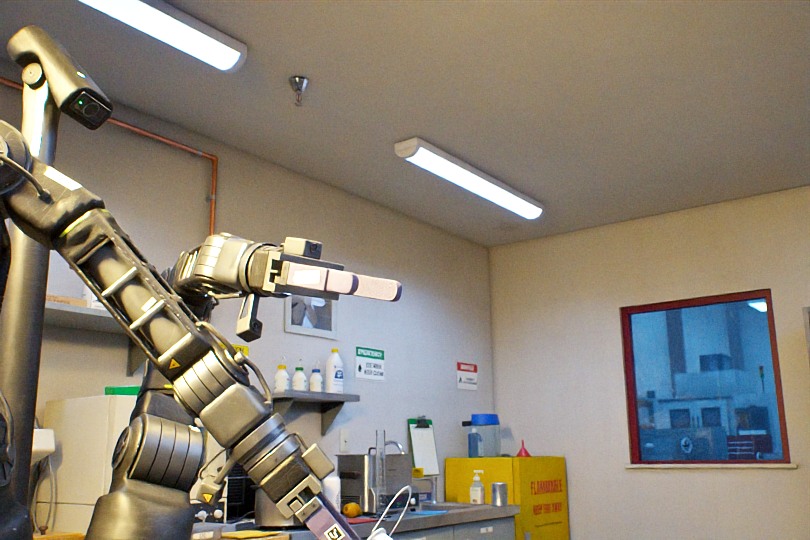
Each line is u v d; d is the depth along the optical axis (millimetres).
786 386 4014
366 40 2607
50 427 2531
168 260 3131
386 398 4146
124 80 2859
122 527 1000
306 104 3076
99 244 824
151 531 1007
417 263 4557
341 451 3797
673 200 4326
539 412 4842
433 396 4501
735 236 4295
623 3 2413
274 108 3108
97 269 828
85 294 2673
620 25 2537
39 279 988
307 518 786
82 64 2739
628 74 2869
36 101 1033
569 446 4684
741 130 3388
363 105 3092
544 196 4227
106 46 2621
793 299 4062
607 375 4612
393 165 3741
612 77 2890
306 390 3665
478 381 4925
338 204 4046
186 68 2777
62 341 2720
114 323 2667
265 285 893
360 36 2581
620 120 3268
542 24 2525
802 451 3920
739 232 4285
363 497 3178
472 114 3189
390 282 896
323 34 2566
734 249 4287
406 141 3426
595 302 4735
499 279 5180
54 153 1037
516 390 4965
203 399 816
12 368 950
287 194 3745
